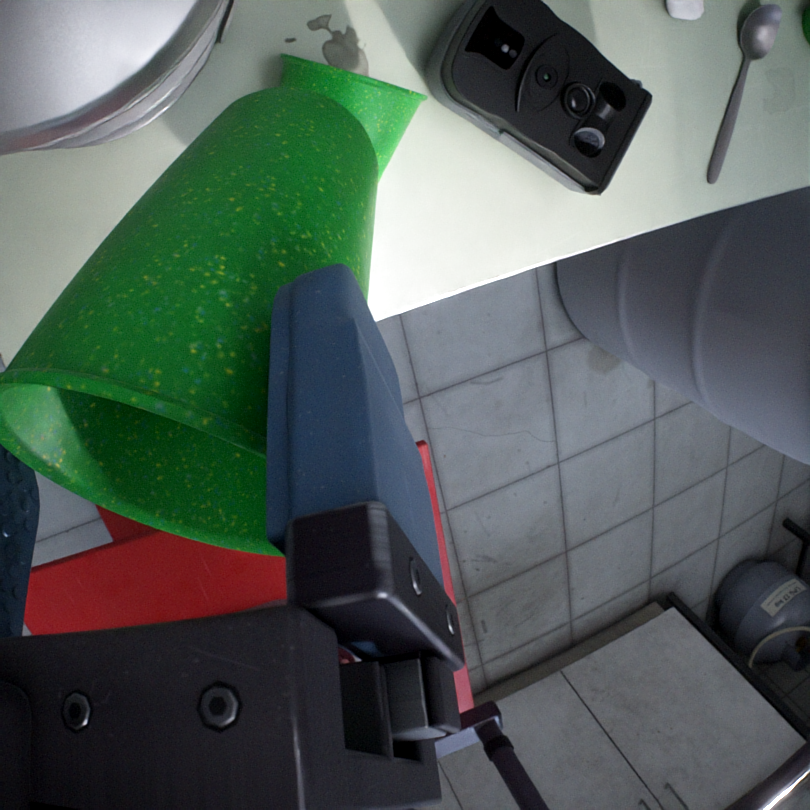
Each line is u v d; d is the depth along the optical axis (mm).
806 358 734
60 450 133
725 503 1934
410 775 71
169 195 114
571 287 1249
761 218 819
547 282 1329
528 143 356
